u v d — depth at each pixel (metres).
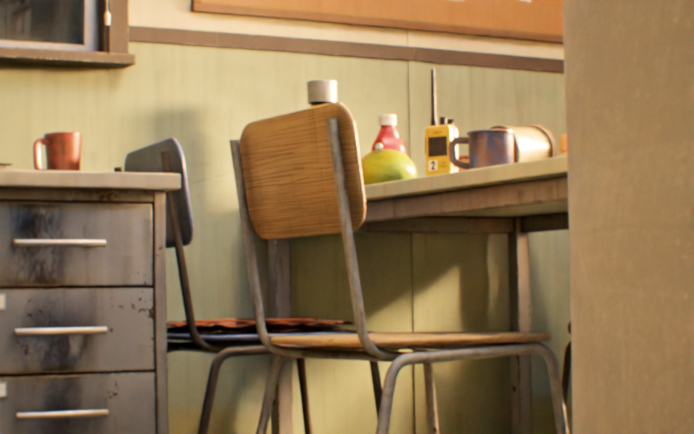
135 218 2.589
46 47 3.259
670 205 0.735
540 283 3.838
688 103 0.725
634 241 0.762
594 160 0.808
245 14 3.448
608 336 0.789
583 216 0.828
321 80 3.352
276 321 2.908
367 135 3.610
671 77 0.735
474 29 3.760
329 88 3.355
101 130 3.278
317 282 3.521
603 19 0.794
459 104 3.746
